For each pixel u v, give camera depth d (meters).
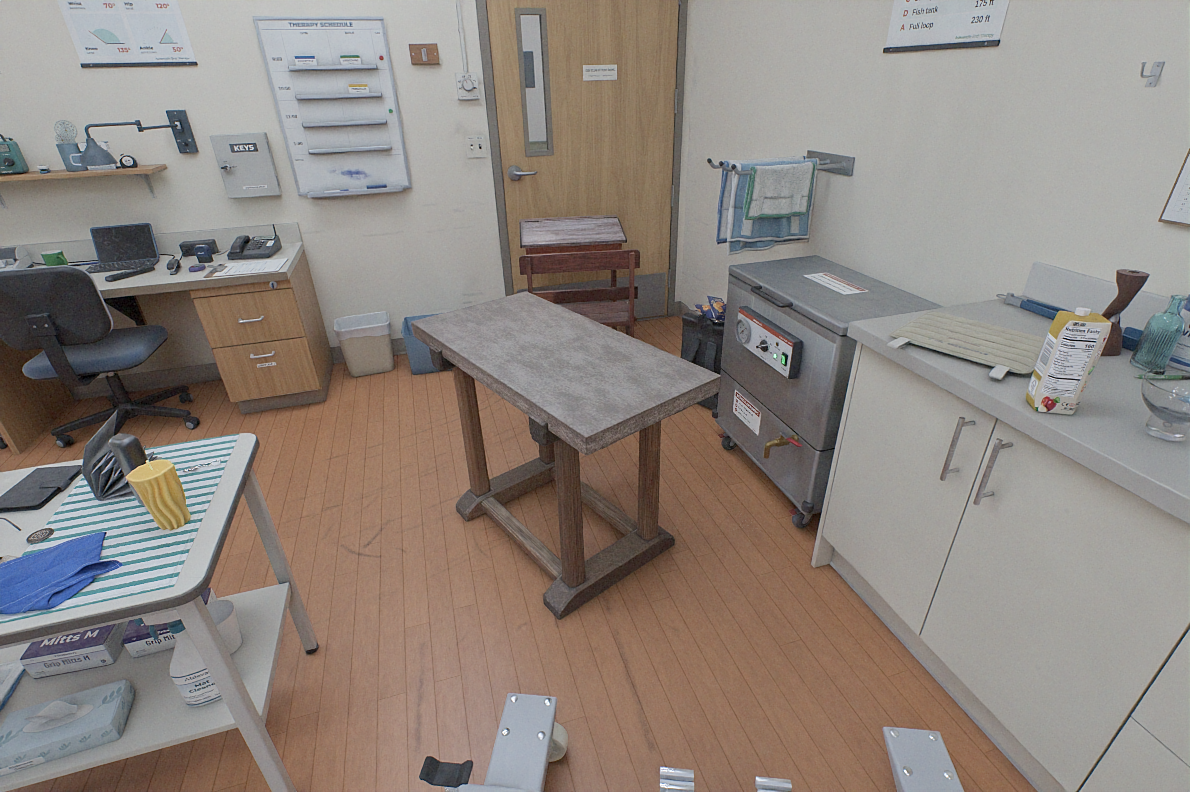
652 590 1.923
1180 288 1.370
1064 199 1.582
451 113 3.137
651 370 1.673
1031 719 1.276
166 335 2.900
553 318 2.054
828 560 1.998
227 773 1.442
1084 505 1.093
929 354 1.377
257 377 2.890
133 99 2.721
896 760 1.288
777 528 2.171
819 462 1.949
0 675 1.347
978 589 1.355
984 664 1.373
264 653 1.395
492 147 3.263
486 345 1.859
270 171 2.945
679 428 2.801
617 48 3.230
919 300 1.880
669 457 2.590
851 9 2.185
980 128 1.777
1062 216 1.593
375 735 1.518
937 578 1.469
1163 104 1.345
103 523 1.153
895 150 2.096
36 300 2.336
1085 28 1.469
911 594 1.567
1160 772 1.042
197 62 2.729
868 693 1.588
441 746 1.488
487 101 3.152
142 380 3.275
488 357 1.778
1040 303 1.585
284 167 3.021
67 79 2.622
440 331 1.972
